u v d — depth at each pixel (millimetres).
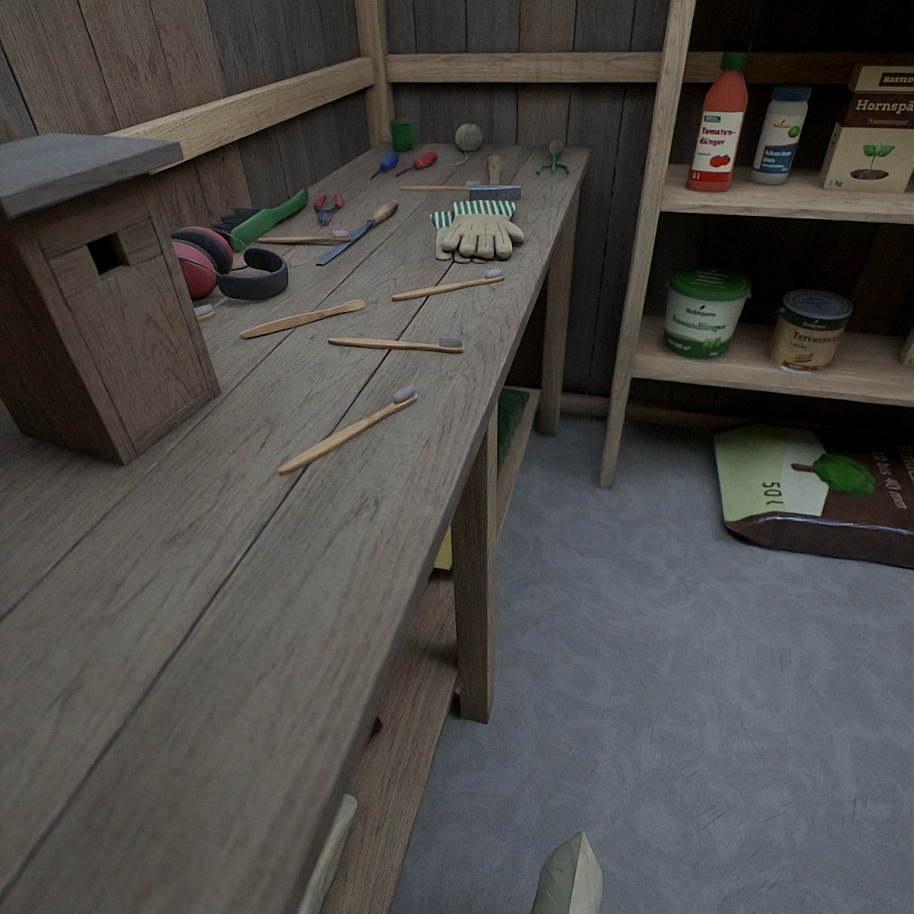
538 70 1493
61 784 347
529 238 1029
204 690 391
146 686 395
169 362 595
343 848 921
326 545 488
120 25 843
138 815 333
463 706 1247
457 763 1210
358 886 897
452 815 1135
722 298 1459
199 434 614
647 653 1389
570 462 1935
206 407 652
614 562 1605
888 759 1185
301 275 934
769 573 1558
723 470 1782
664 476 1867
